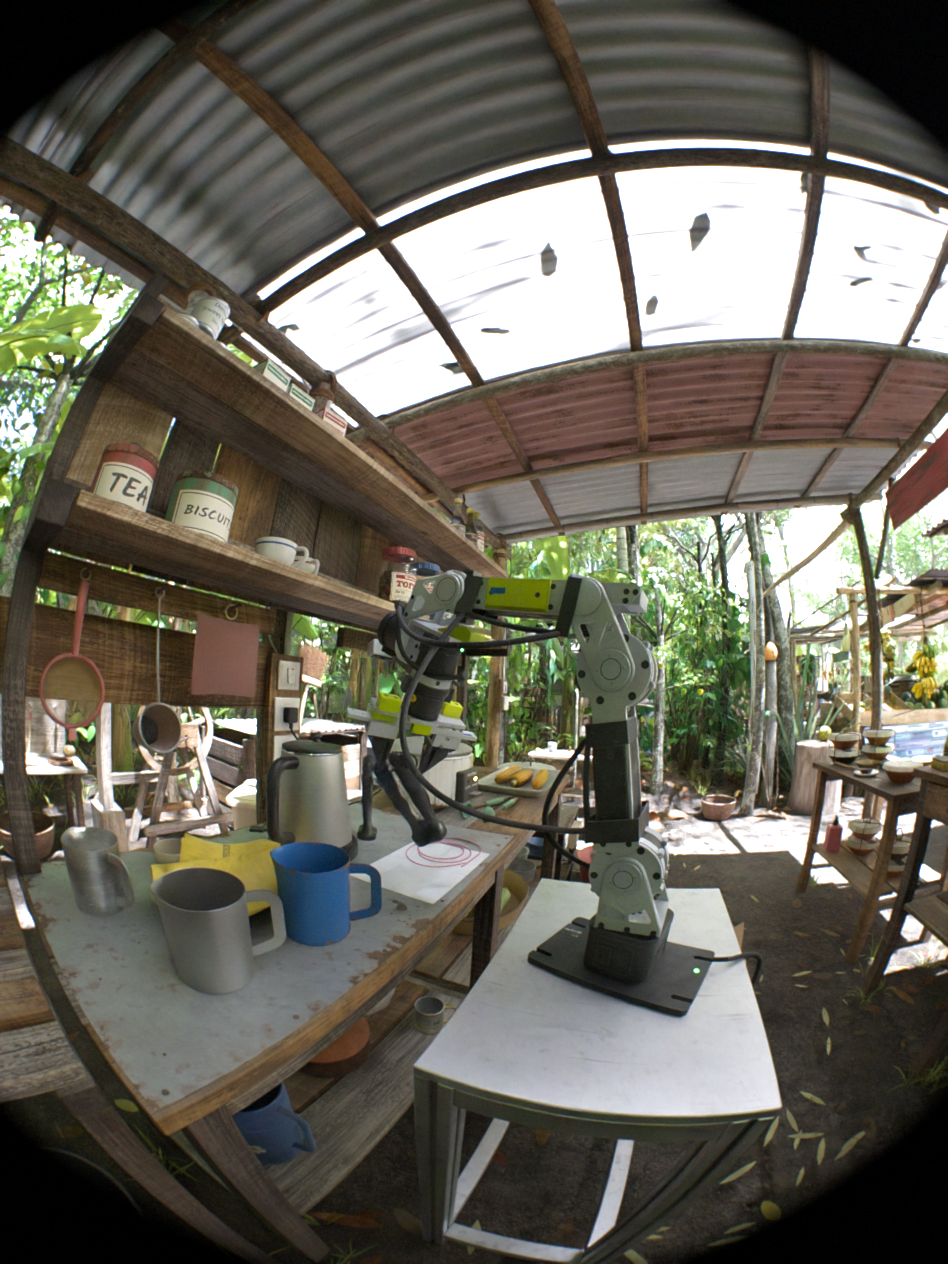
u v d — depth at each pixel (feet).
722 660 12.517
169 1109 0.260
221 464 2.287
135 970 0.714
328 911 1.273
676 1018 0.765
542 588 1.497
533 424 5.202
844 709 9.397
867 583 5.337
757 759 8.974
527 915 1.613
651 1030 0.738
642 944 1.009
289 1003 0.845
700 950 1.090
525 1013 0.914
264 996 0.845
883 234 0.984
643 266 2.496
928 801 1.853
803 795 8.097
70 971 0.531
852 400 3.368
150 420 1.732
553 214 2.088
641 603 1.345
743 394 3.994
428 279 2.825
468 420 5.130
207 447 2.161
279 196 1.678
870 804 4.596
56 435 6.574
